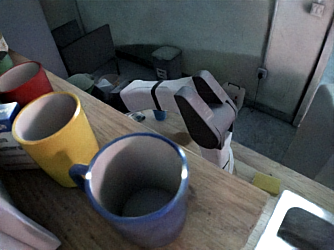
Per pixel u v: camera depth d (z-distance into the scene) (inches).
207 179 10.33
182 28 87.39
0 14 26.98
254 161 31.33
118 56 127.83
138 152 8.12
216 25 77.02
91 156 9.89
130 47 116.28
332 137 41.39
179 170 7.47
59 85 16.61
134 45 113.16
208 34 81.75
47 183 10.51
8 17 28.18
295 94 74.27
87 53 89.44
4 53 13.99
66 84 16.61
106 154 7.28
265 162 31.06
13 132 7.89
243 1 64.89
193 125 15.61
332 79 103.23
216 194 9.77
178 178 8.10
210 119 14.97
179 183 8.26
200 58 92.04
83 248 8.28
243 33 72.51
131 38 110.96
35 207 9.58
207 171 10.63
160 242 7.39
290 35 62.51
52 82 17.02
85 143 9.23
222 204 9.41
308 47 61.09
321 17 53.10
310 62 63.60
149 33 100.76
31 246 6.93
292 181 28.55
